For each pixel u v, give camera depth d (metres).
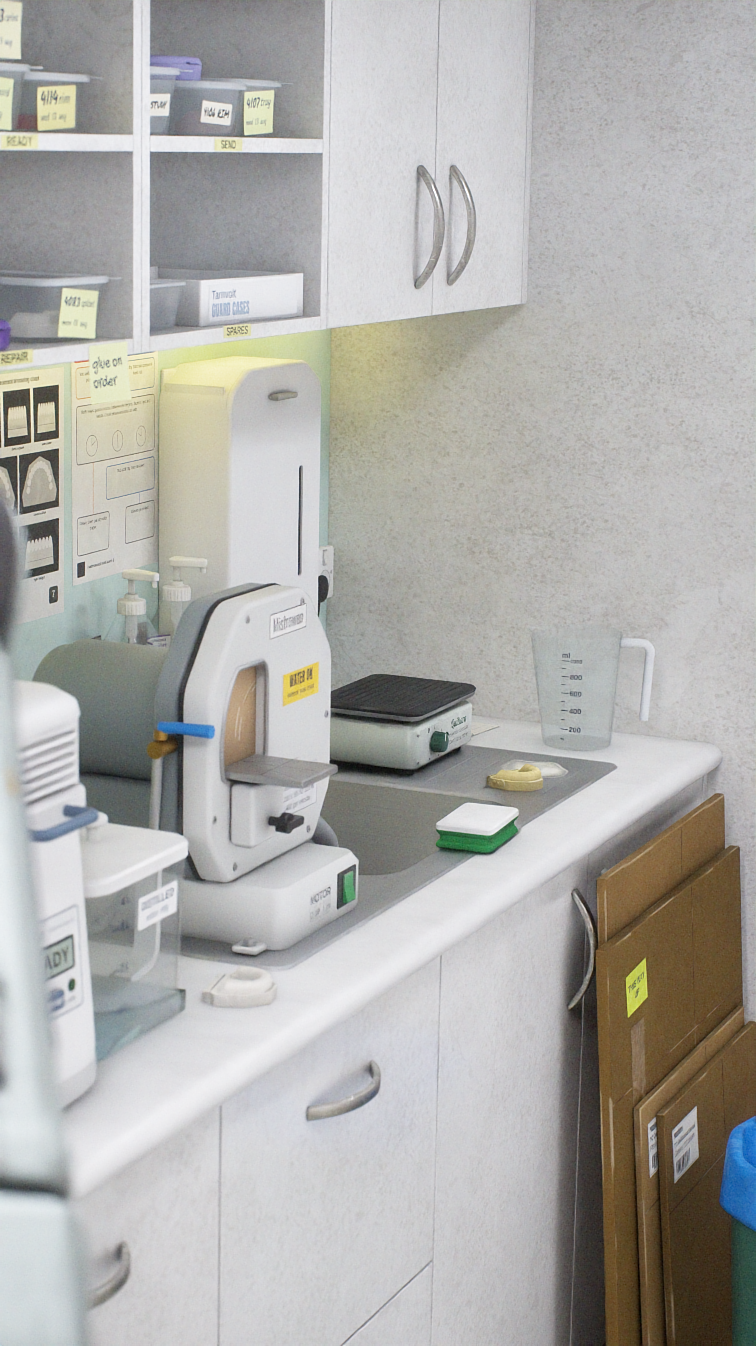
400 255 3.209
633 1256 3.227
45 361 2.489
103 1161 2.117
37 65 2.627
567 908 3.143
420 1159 2.793
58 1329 0.913
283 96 2.993
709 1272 3.425
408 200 3.214
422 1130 2.790
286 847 2.760
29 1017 0.972
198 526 3.314
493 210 3.466
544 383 3.621
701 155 3.469
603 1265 3.420
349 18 3.011
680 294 3.515
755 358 3.487
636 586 3.617
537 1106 3.118
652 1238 3.255
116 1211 2.182
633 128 3.502
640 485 3.588
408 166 3.203
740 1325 3.165
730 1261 3.508
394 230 3.185
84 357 2.554
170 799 2.606
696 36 3.443
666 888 3.346
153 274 3.084
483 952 2.901
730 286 3.484
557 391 3.615
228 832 2.632
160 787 2.578
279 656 2.697
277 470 3.399
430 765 3.439
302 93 2.983
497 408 3.657
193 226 3.072
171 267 3.083
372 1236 2.694
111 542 3.231
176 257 3.089
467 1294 2.967
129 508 3.262
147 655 2.724
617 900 3.173
